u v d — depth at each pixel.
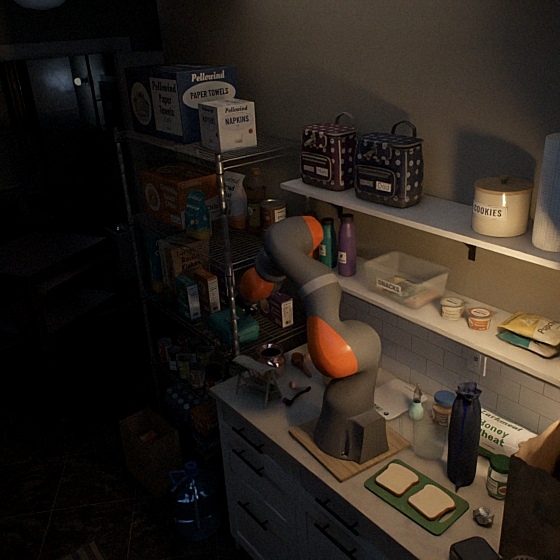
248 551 2.660
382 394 2.299
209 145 2.380
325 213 2.501
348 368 1.859
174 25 2.993
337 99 2.253
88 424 3.728
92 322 4.963
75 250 3.534
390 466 1.938
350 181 2.143
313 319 1.911
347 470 1.942
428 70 1.902
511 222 1.635
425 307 1.987
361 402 1.949
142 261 5.528
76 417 3.689
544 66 1.616
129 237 5.497
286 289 2.901
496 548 1.667
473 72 1.782
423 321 1.902
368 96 2.128
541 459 1.641
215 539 2.874
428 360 2.266
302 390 2.379
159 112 2.570
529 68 1.648
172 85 2.422
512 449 1.879
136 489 3.200
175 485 2.760
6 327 3.518
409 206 1.946
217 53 2.775
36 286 3.240
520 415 2.006
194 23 2.850
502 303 1.940
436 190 2.013
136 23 4.482
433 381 2.279
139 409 3.839
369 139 1.929
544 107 1.647
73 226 6.004
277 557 2.455
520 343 1.711
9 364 4.427
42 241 3.702
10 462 3.452
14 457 3.489
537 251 1.554
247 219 2.735
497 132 1.777
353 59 2.133
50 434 3.661
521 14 1.624
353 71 2.150
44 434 3.664
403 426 2.150
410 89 1.977
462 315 1.925
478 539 1.645
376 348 1.909
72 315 3.615
